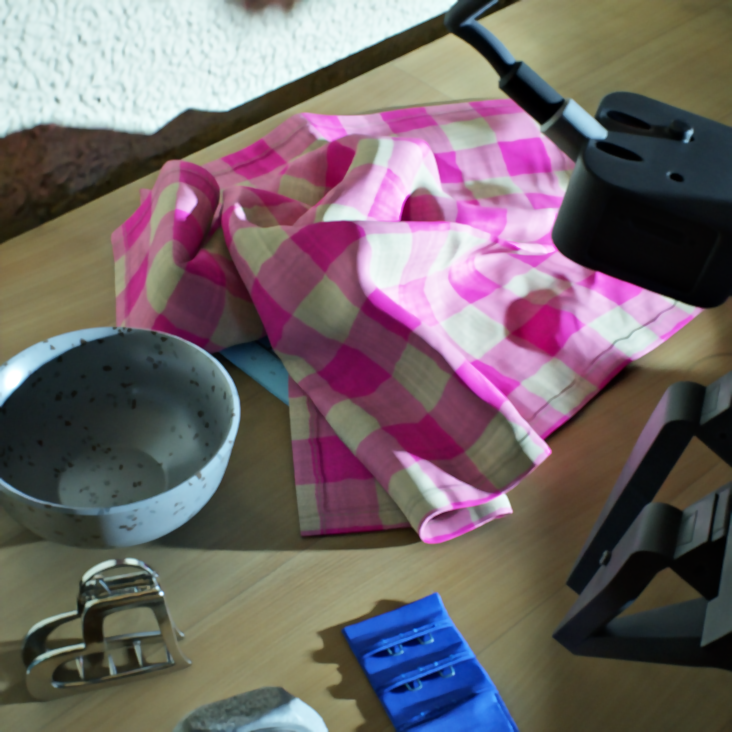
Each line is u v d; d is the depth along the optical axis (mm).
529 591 545
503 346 642
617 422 614
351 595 541
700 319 666
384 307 585
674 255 352
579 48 843
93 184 752
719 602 360
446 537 560
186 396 582
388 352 598
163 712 501
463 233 633
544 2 882
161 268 612
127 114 744
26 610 531
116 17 707
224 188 676
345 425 590
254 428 605
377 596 541
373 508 572
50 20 680
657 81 819
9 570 545
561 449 601
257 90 802
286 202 673
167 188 655
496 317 653
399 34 863
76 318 653
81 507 560
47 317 652
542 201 715
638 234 352
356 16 828
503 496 571
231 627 529
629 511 454
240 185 726
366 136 673
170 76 751
